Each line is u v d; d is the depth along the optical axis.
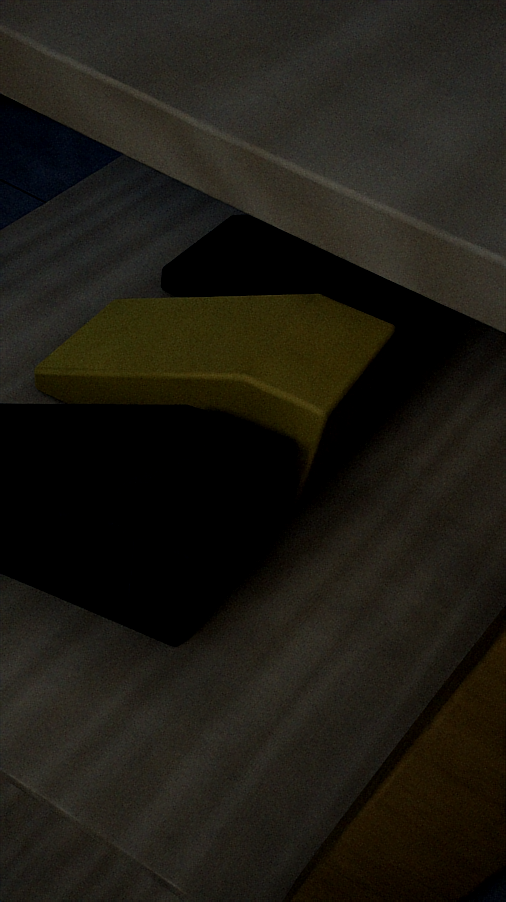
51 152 2.916
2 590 0.524
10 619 0.514
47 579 0.510
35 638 0.509
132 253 0.715
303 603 0.544
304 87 0.148
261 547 0.564
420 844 0.267
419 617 0.549
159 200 0.759
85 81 0.144
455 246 0.130
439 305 0.605
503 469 0.629
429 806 0.248
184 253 0.691
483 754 0.216
